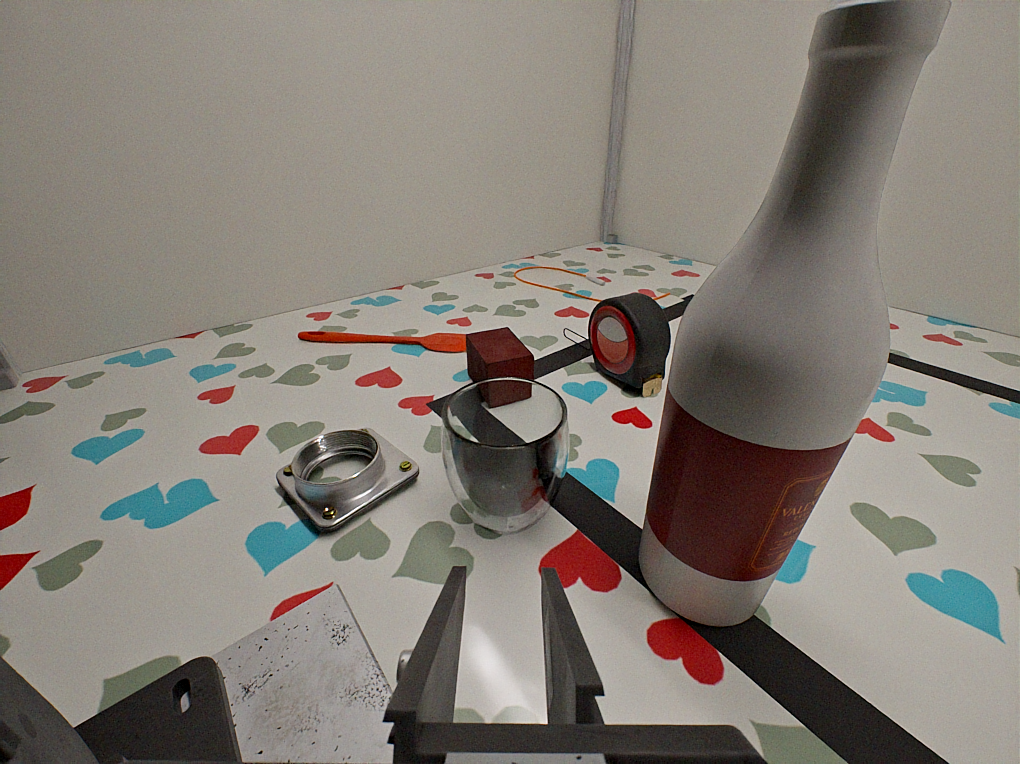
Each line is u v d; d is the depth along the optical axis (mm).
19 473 355
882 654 232
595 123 899
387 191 685
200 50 490
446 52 660
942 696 215
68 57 432
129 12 446
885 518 312
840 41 132
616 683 221
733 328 168
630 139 921
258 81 533
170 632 243
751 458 180
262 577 273
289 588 267
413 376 490
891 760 193
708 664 228
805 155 149
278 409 434
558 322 622
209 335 587
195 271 567
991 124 535
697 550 219
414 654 80
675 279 791
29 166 443
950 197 583
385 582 270
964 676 222
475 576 274
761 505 190
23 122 430
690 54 777
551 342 565
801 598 260
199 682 197
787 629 244
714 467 192
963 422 412
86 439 393
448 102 691
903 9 122
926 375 489
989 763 192
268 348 553
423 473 355
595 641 239
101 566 280
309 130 587
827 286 152
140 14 451
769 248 161
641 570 271
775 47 678
